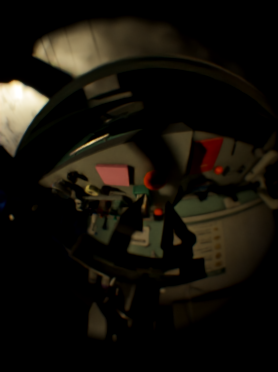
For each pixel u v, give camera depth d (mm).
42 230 893
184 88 324
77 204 482
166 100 537
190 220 422
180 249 55
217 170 278
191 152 270
